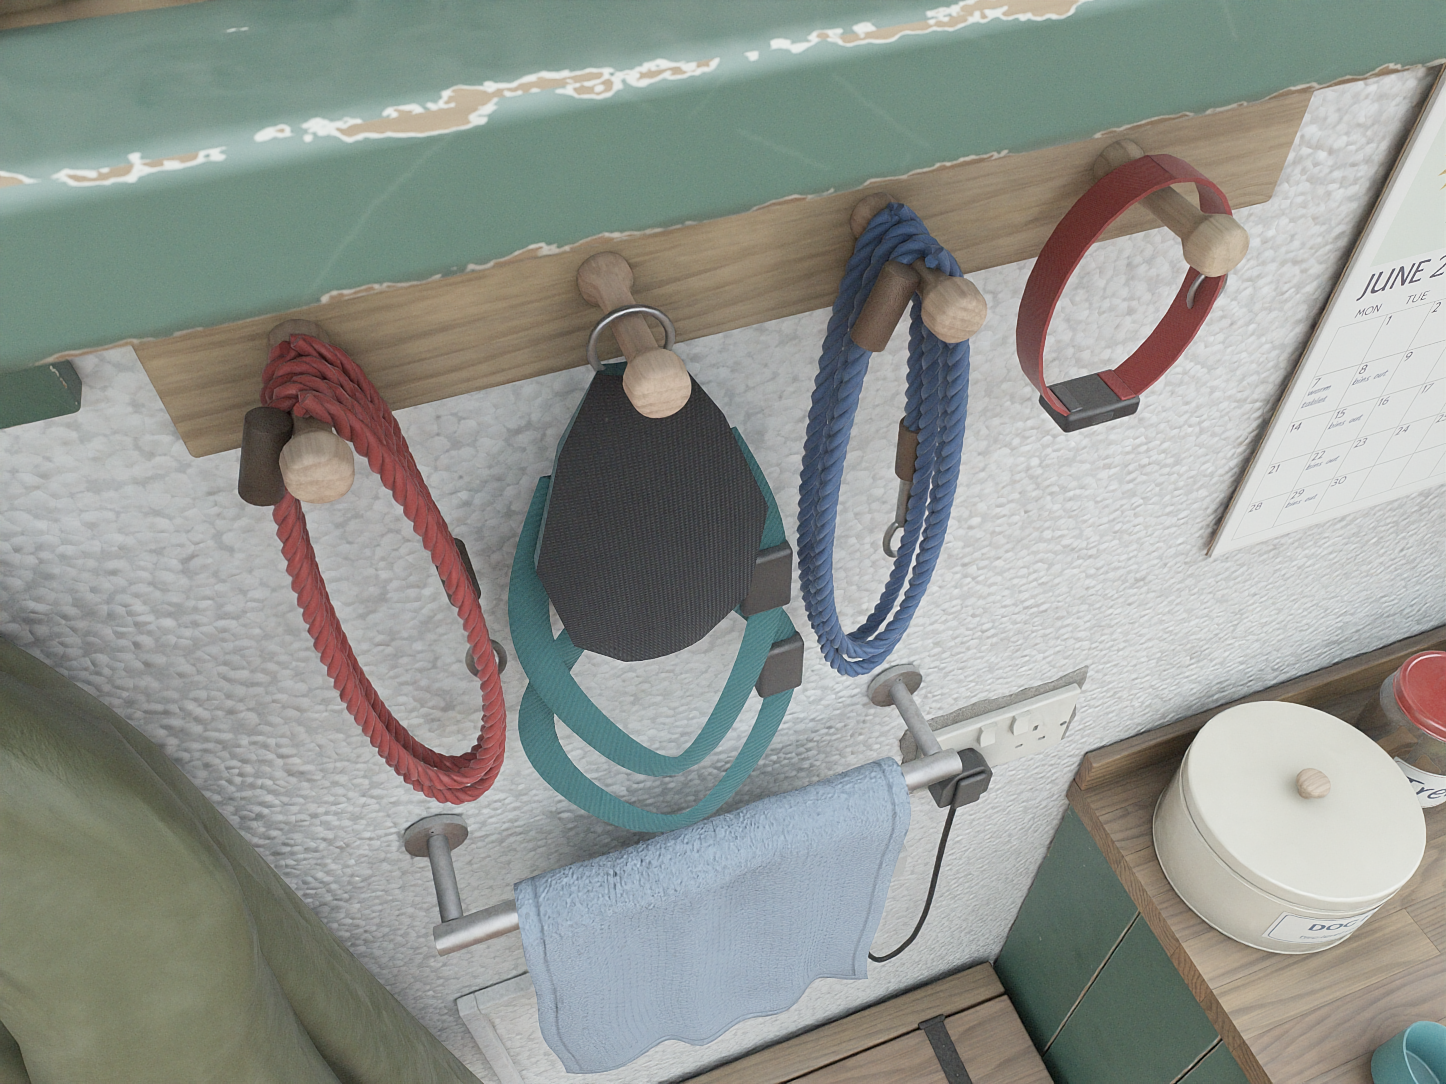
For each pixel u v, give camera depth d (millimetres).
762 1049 1341
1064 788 1064
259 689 559
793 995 889
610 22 121
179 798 466
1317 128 537
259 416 362
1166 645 909
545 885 665
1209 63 140
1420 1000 901
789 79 121
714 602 529
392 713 611
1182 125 478
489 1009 912
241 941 447
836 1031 1311
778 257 452
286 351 382
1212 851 894
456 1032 968
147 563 476
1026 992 1336
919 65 125
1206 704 1036
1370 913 881
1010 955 1354
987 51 127
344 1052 613
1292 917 876
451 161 114
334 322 402
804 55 120
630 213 126
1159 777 1045
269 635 534
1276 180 524
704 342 497
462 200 117
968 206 469
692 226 427
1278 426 697
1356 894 847
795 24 120
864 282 440
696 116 120
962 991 1340
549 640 532
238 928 442
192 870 411
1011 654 823
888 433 588
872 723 824
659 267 435
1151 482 718
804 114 124
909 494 576
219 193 108
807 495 538
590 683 658
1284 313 636
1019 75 131
